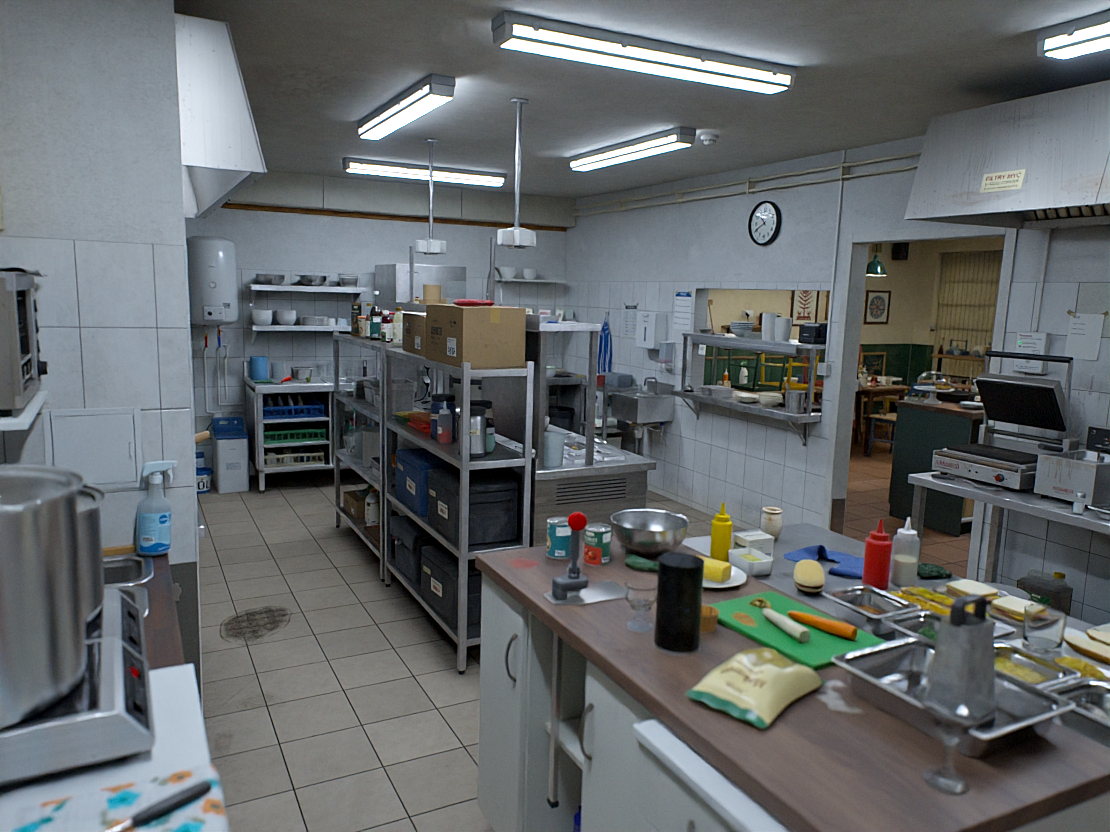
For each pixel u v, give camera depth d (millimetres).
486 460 3554
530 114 4269
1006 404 3878
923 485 3838
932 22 2726
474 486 3626
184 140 2566
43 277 2217
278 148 5623
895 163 4740
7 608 1263
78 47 2312
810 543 2763
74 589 1390
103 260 2409
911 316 10728
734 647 1836
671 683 1658
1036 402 3730
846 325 5097
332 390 6730
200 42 2547
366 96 3985
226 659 3731
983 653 1517
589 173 6328
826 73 3356
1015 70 3272
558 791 2312
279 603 4390
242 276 6954
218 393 6956
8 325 1885
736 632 1918
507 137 4932
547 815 2307
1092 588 3879
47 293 2360
